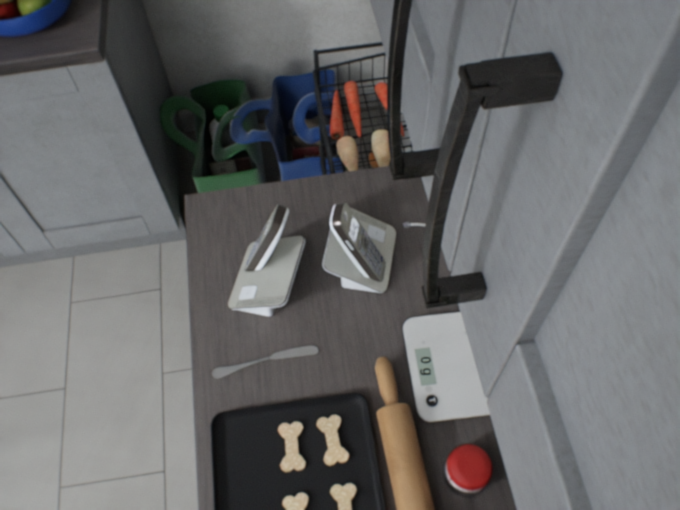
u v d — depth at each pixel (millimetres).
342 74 2371
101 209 1915
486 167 328
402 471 858
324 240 1113
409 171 411
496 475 898
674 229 189
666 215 192
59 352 2001
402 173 413
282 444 926
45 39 1418
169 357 1985
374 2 584
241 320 1036
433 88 414
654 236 200
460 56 343
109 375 1958
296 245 1034
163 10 2016
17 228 1908
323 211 1146
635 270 215
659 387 210
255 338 1019
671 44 163
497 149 307
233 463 914
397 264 1084
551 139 242
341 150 1459
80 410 1901
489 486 891
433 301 363
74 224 1955
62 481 1792
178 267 2156
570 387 287
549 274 267
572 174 229
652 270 204
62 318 2064
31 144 1643
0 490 1782
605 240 233
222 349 1010
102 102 1551
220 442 930
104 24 1480
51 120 1586
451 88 371
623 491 248
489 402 393
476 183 350
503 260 324
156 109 1959
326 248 1026
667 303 198
